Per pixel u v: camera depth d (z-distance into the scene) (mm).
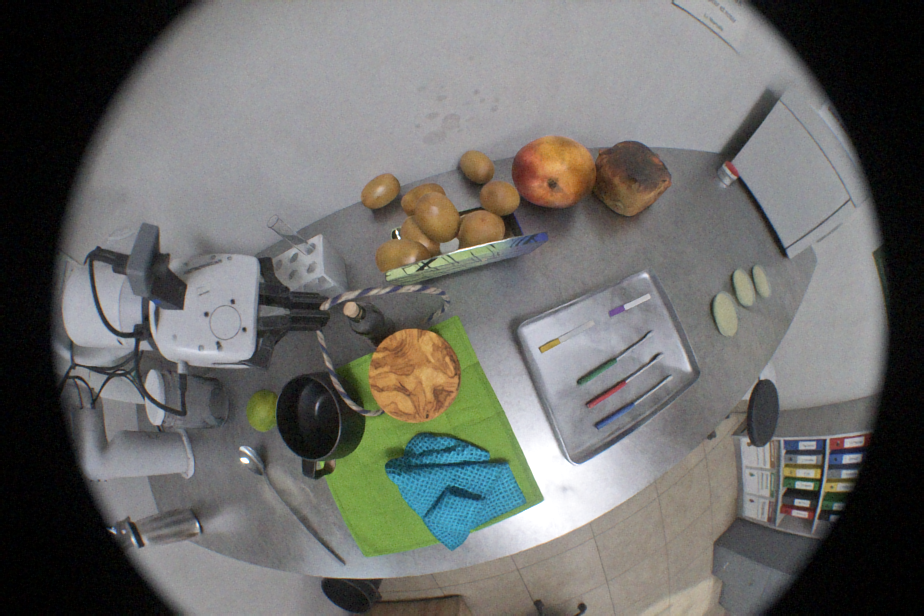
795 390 602
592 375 299
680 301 336
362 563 231
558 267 356
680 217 389
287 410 254
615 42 196
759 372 286
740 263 359
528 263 358
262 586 374
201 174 185
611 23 161
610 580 787
